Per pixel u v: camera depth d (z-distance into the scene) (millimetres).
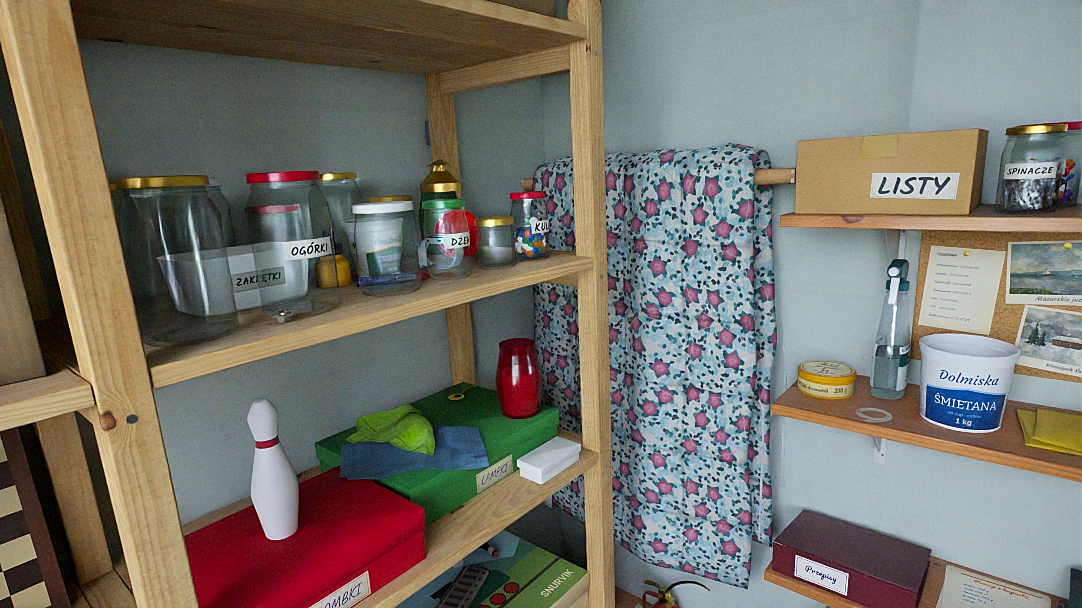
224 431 1008
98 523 828
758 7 1155
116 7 661
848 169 921
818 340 1211
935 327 1065
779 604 1395
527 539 1704
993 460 855
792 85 1144
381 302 749
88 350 485
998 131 958
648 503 1359
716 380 1215
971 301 1022
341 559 724
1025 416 932
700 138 1285
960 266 1022
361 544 746
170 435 944
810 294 1203
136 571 535
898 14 1012
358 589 752
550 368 1501
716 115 1252
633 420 1345
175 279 719
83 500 811
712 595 1515
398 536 790
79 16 687
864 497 1216
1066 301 940
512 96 1456
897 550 1116
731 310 1164
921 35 998
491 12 788
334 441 1051
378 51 964
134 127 861
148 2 649
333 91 1093
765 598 1416
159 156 889
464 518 929
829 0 1074
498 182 1452
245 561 724
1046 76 908
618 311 1327
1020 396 1012
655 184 1191
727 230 1128
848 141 913
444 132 1226
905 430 929
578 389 1453
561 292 1430
